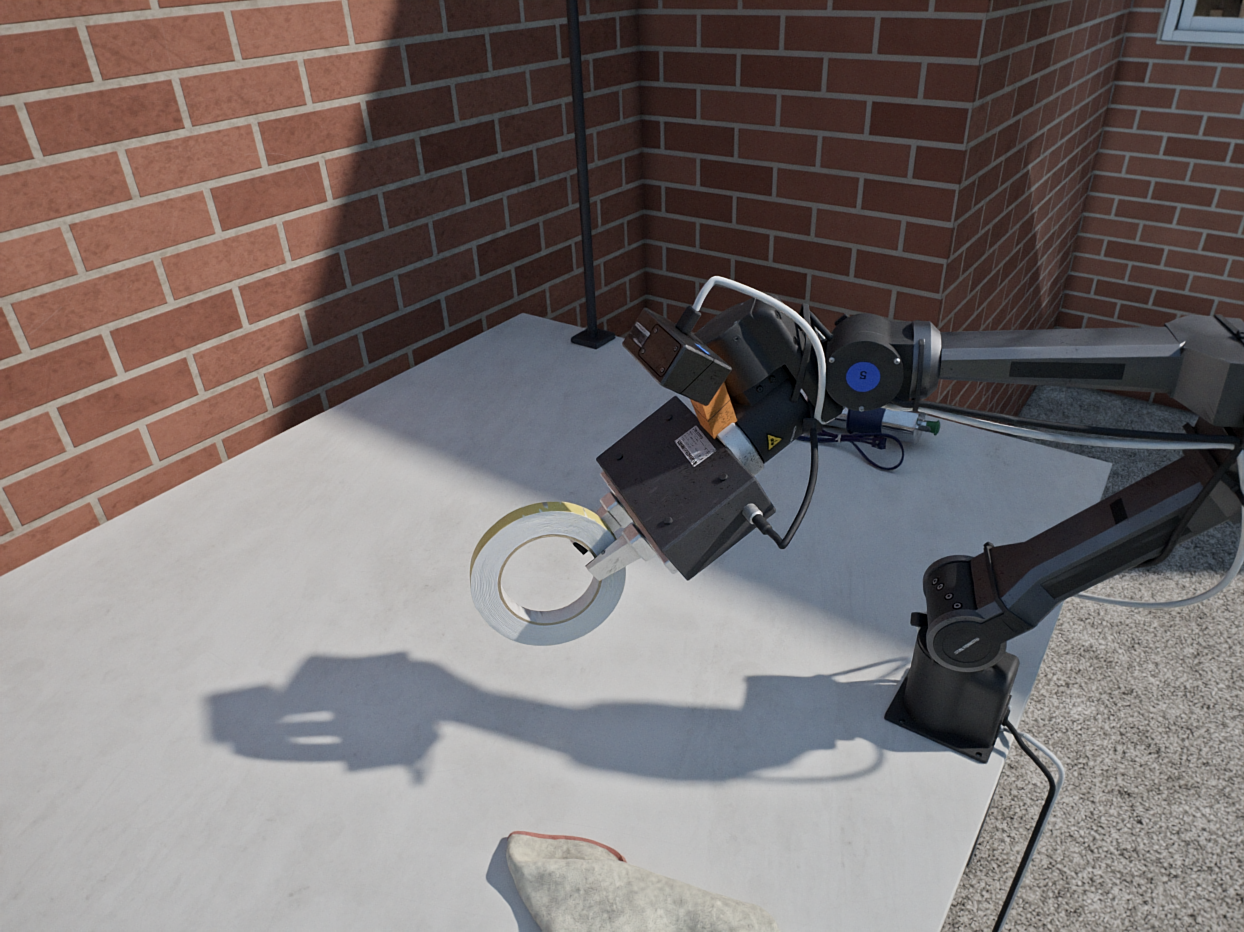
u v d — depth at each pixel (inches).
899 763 28.10
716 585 36.41
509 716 30.54
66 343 42.28
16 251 39.19
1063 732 72.01
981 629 25.63
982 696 27.30
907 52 59.65
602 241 76.57
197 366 48.52
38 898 24.78
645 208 80.21
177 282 46.09
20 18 36.48
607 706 30.78
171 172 44.04
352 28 50.08
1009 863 61.86
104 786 28.32
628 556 24.60
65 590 37.62
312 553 39.42
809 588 36.00
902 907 23.80
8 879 25.33
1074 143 95.54
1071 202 105.42
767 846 25.68
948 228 63.67
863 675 31.59
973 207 66.66
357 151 52.99
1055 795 28.25
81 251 41.58
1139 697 74.90
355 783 28.21
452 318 64.15
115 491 46.65
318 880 25.18
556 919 23.12
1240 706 73.36
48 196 39.62
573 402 51.67
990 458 44.38
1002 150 69.10
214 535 40.96
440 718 30.56
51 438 43.01
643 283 84.05
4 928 23.95
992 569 26.37
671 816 26.73
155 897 24.78
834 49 62.69
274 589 37.23
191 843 26.36
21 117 37.70
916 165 62.97
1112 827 63.92
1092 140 105.48
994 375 22.08
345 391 57.90
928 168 62.53
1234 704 73.60
